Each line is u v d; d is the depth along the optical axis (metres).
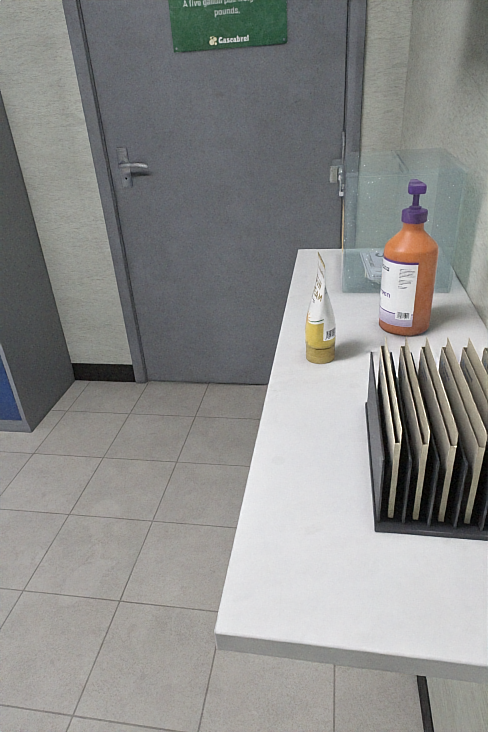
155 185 2.078
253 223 2.089
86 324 2.456
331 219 2.030
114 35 1.841
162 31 1.810
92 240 2.239
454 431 0.405
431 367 0.504
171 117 1.943
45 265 2.325
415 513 0.438
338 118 1.853
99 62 1.892
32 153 2.095
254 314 2.288
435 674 0.352
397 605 0.380
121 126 1.989
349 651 0.356
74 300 2.402
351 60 1.749
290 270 2.160
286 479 0.503
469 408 0.440
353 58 1.744
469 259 0.874
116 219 2.167
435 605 0.378
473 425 0.427
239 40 1.781
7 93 1.997
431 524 0.436
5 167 2.031
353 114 1.825
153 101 1.926
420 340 0.733
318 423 0.579
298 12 1.719
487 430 0.443
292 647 0.364
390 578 0.400
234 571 0.415
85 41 1.864
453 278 0.929
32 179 2.149
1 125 2.002
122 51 1.862
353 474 0.503
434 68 1.246
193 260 2.209
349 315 0.822
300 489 0.490
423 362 0.524
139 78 1.896
